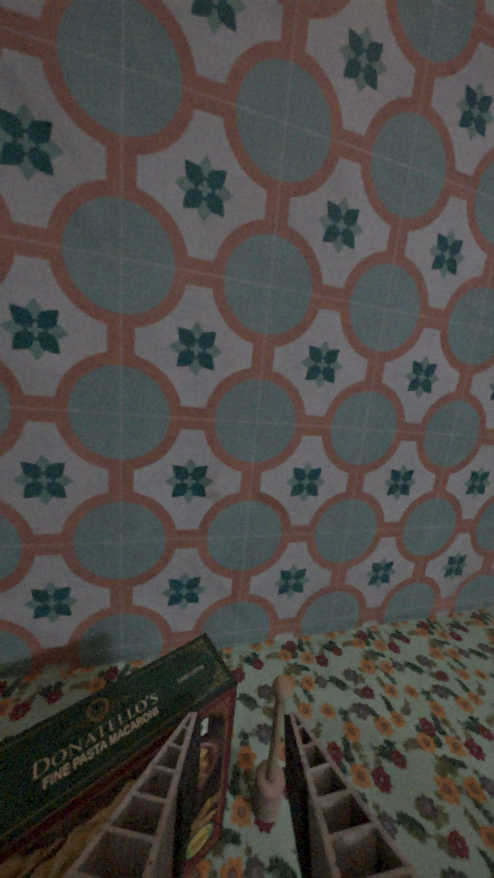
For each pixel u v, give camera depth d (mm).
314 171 222
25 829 92
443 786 206
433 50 223
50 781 104
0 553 227
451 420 309
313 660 297
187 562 270
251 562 287
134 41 179
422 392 292
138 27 178
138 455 237
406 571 343
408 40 217
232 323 232
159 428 236
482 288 282
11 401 207
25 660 252
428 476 318
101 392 220
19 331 198
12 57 167
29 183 182
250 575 290
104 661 271
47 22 168
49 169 183
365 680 281
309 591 313
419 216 250
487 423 323
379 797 197
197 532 265
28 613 244
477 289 281
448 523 343
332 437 278
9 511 222
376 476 301
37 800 99
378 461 297
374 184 235
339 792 68
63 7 168
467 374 301
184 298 219
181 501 255
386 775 209
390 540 326
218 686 144
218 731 146
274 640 317
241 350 238
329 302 247
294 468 275
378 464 298
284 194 220
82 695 244
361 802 65
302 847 68
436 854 173
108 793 109
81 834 105
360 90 217
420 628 353
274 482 273
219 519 268
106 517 242
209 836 163
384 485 306
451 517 342
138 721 126
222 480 260
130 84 183
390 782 206
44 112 176
